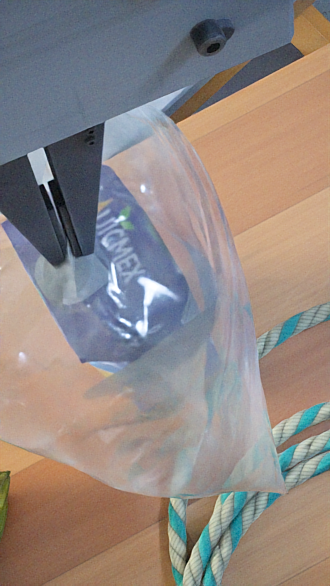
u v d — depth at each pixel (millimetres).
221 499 584
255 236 608
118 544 587
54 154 376
